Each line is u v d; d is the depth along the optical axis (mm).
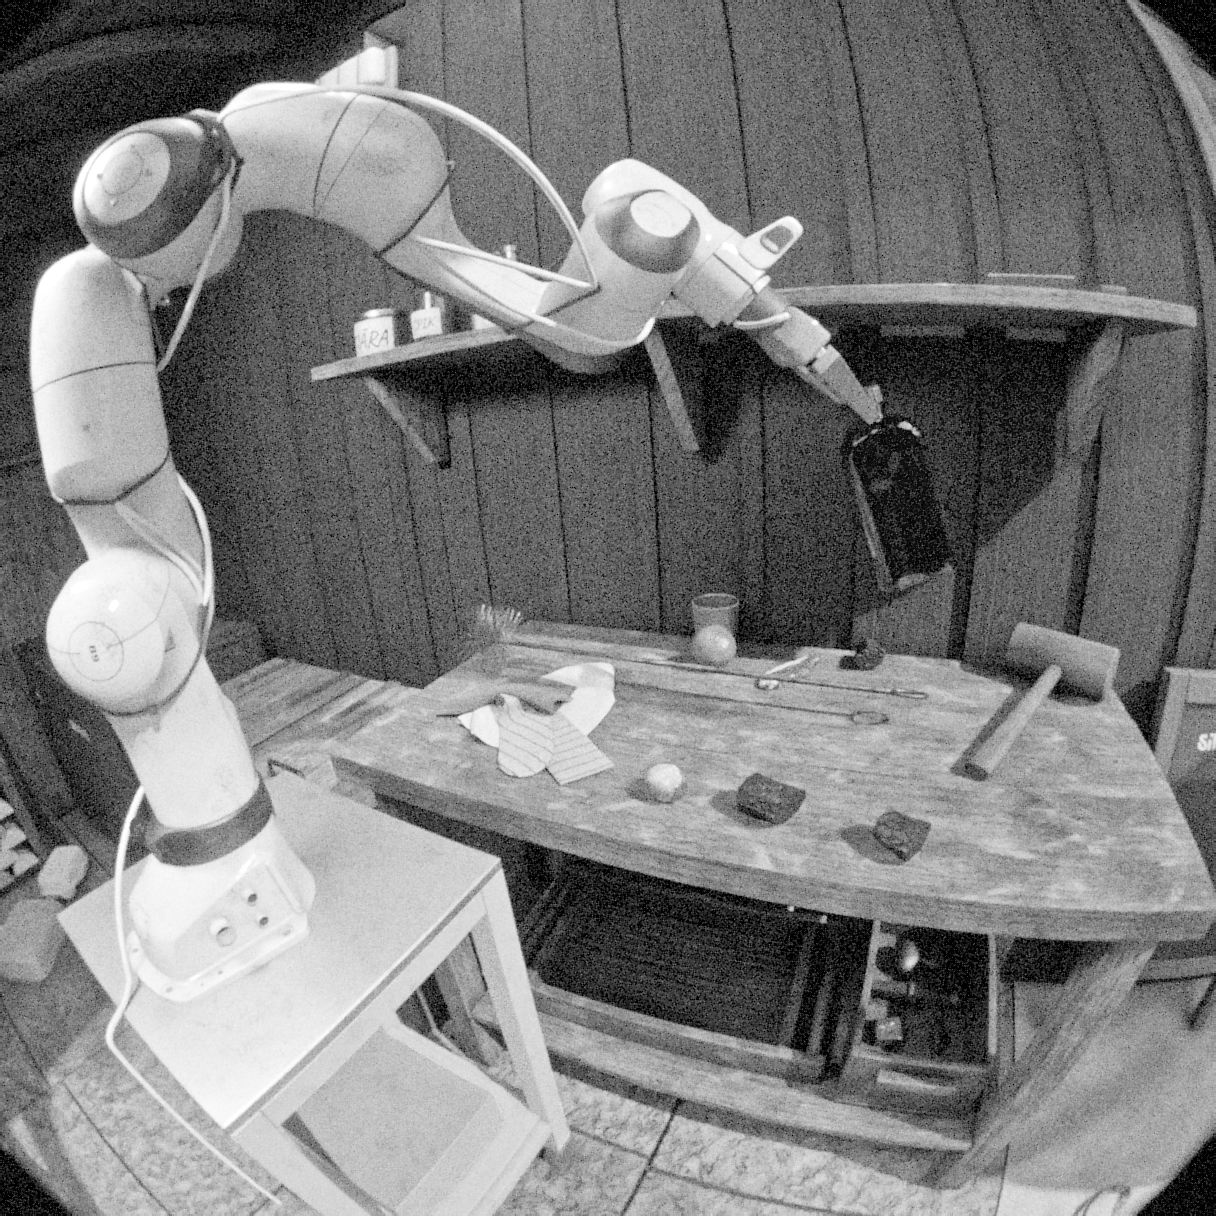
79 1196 429
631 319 503
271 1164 328
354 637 1610
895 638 993
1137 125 515
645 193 449
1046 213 665
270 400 1482
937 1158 721
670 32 792
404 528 1388
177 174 284
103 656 332
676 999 984
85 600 327
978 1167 600
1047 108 590
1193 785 732
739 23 742
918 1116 673
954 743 704
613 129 896
